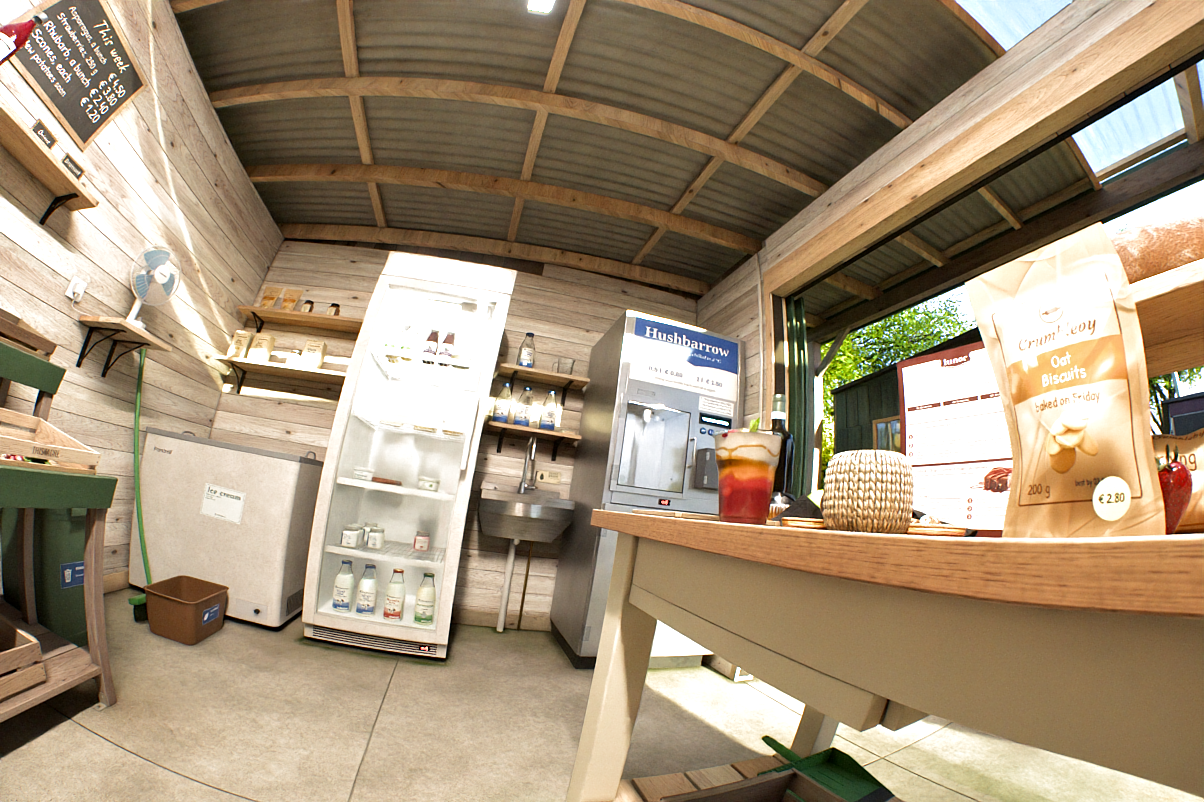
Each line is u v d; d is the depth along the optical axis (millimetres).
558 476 2377
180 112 844
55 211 539
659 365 1935
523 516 1936
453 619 2126
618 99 1336
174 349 1500
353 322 2080
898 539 186
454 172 1819
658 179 1845
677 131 1403
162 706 643
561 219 2283
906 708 190
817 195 1576
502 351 2421
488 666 1587
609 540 1721
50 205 504
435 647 1539
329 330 2212
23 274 516
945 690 153
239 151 1472
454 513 1610
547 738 1052
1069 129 366
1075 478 107
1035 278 139
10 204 345
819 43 793
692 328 2011
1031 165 853
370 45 986
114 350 1090
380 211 2153
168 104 752
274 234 2072
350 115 1388
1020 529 143
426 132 1572
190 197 1214
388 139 1592
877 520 256
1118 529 79
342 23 817
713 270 2666
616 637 623
